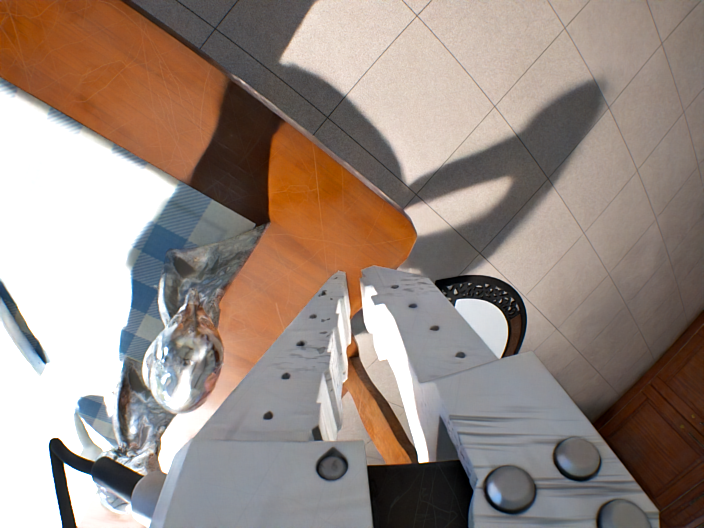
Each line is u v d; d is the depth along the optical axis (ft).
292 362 0.254
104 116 0.503
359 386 2.095
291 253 0.709
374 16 2.627
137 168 0.557
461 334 0.255
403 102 3.037
